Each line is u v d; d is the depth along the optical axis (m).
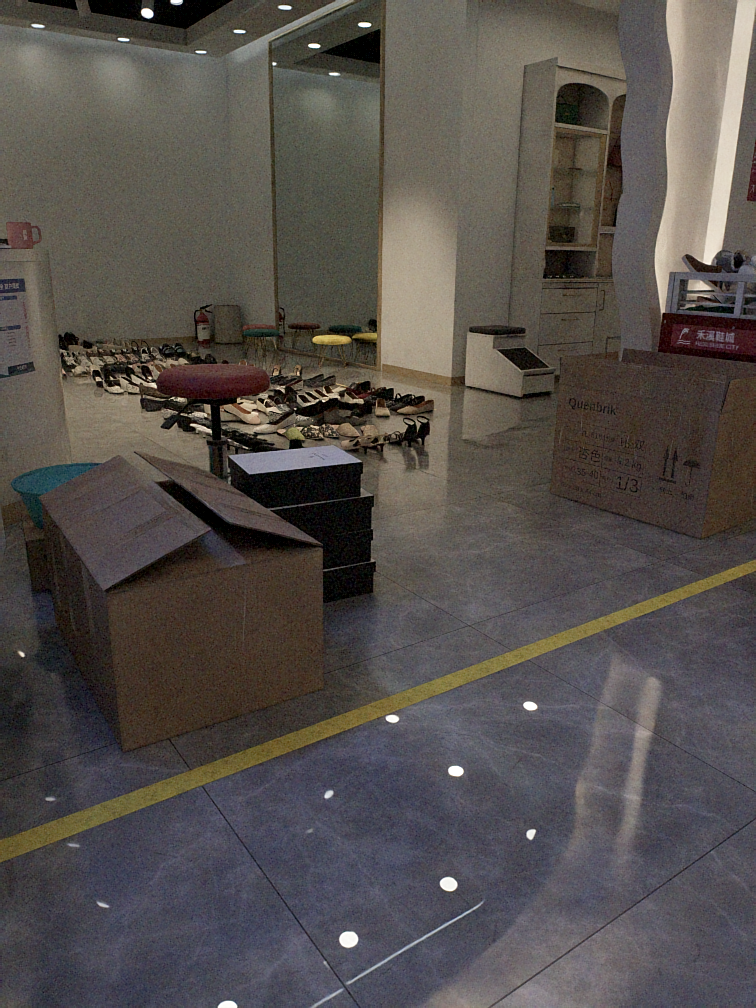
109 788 1.318
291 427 3.856
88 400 4.816
